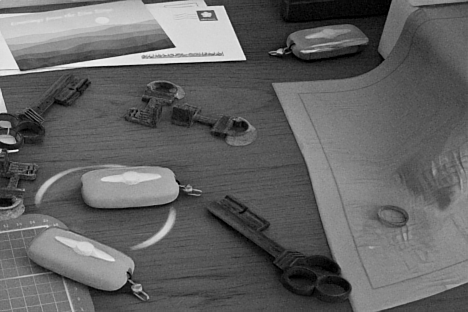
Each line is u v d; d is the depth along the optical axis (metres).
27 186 0.775
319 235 0.729
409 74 0.847
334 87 0.883
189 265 0.704
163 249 0.717
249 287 0.686
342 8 0.972
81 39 0.944
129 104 0.864
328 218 0.743
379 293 0.681
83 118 0.847
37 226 0.734
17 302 0.672
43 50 0.929
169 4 1.003
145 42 0.940
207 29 0.961
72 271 0.673
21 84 0.889
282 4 0.974
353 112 0.852
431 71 0.813
